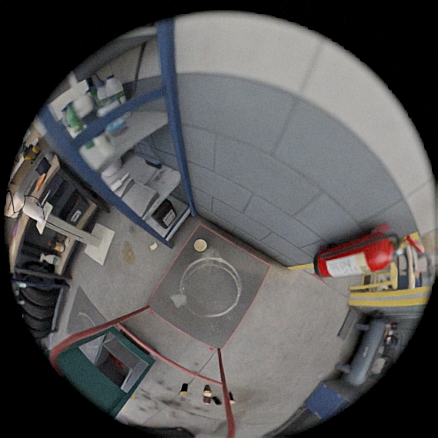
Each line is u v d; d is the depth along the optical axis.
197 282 0.867
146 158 0.702
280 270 1.144
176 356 0.771
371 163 0.169
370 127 0.108
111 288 0.911
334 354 0.768
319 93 0.135
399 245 0.150
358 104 0.091
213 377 0.710
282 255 0.988
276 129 0.287
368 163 0.177
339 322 0.944
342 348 0.788
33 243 0.423
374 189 0.208
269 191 0.525
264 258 1.173
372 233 0.263
